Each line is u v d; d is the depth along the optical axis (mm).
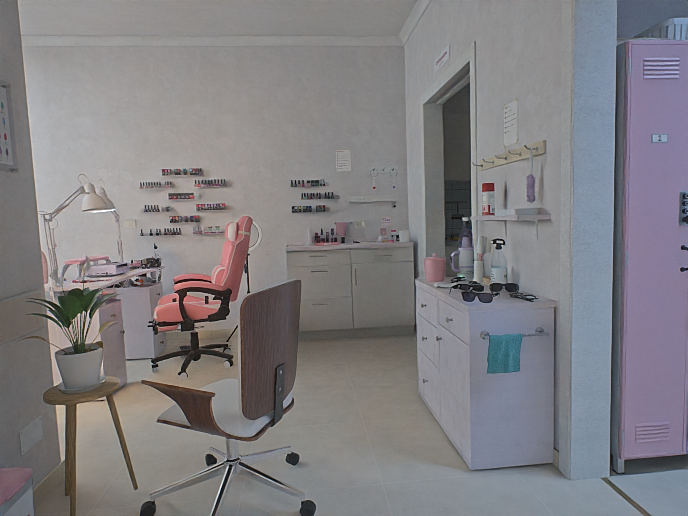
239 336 1499
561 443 1946
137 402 2907
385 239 4382
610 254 1829
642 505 1722
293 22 3978
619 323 1857
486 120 2596
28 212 1897
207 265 4428
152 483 1988
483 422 1967
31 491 1454
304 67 4359
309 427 2470
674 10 2265
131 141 4266
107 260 3628
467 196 4612
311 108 4398
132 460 2189
